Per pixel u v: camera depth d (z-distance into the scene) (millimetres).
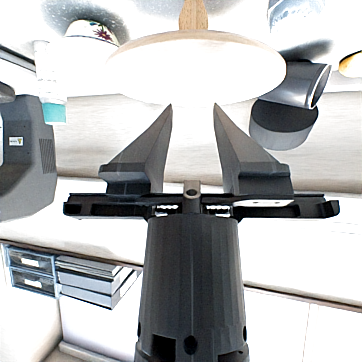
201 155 621
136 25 292
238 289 88
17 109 494
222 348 73
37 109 500
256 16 270
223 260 87
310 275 589
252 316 915
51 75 346
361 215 477
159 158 131
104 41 256
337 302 578
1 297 1042
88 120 715
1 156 869
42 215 859
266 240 609
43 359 1246
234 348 76
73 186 710
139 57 142
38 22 286
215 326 75
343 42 334
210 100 268
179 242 88
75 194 125
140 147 113
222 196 121
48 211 845
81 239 819
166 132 141
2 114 513
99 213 124
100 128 707
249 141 113
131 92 232
